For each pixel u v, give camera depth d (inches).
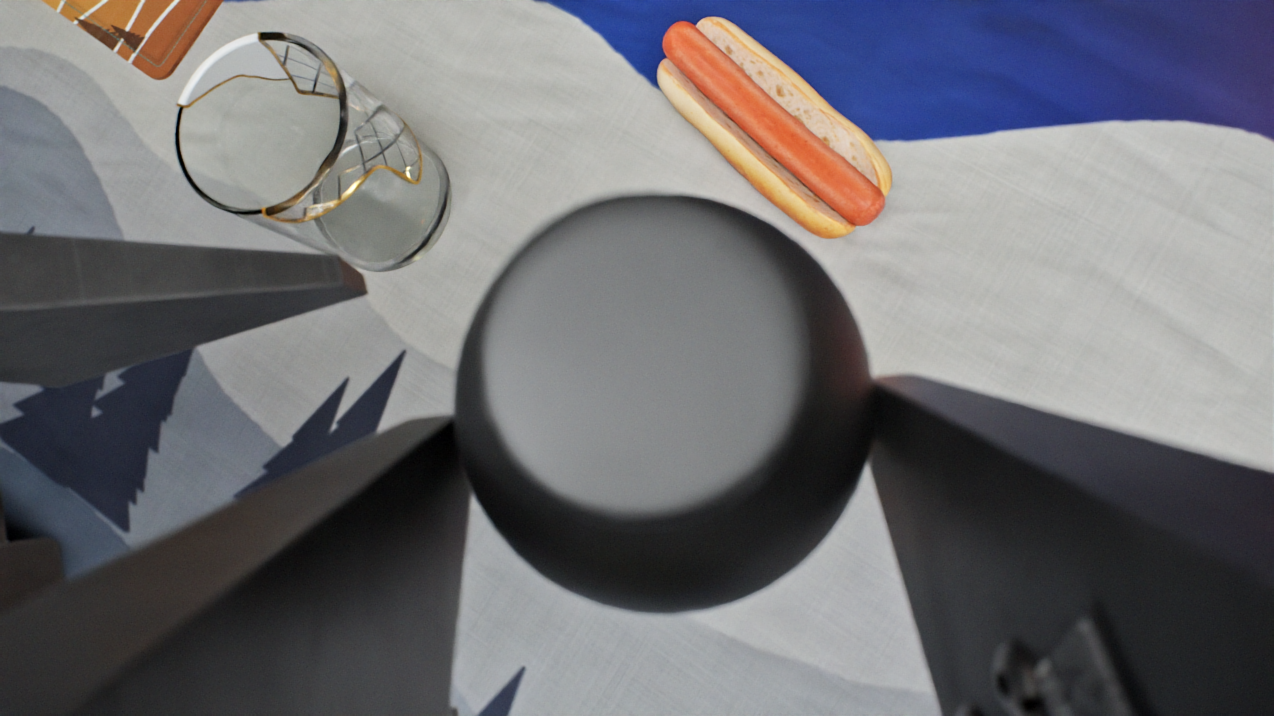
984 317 14.19
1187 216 13.84
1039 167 14.35
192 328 6.23
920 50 14.98
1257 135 13.81
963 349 14.19
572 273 2.36
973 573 2.87
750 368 2.29
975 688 2.95
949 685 3.24
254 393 16.41
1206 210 13.80
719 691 14.17
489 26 16.54
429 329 15.94
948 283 14.37
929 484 3.26
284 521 2.43
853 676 13.83
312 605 2.30
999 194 14.41
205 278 5.63
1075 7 14.59
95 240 5.33
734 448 2.26
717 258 2.34
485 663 14.93
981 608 2.82
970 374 14.12
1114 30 14.43
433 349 15.87
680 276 2.34
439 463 3.72
